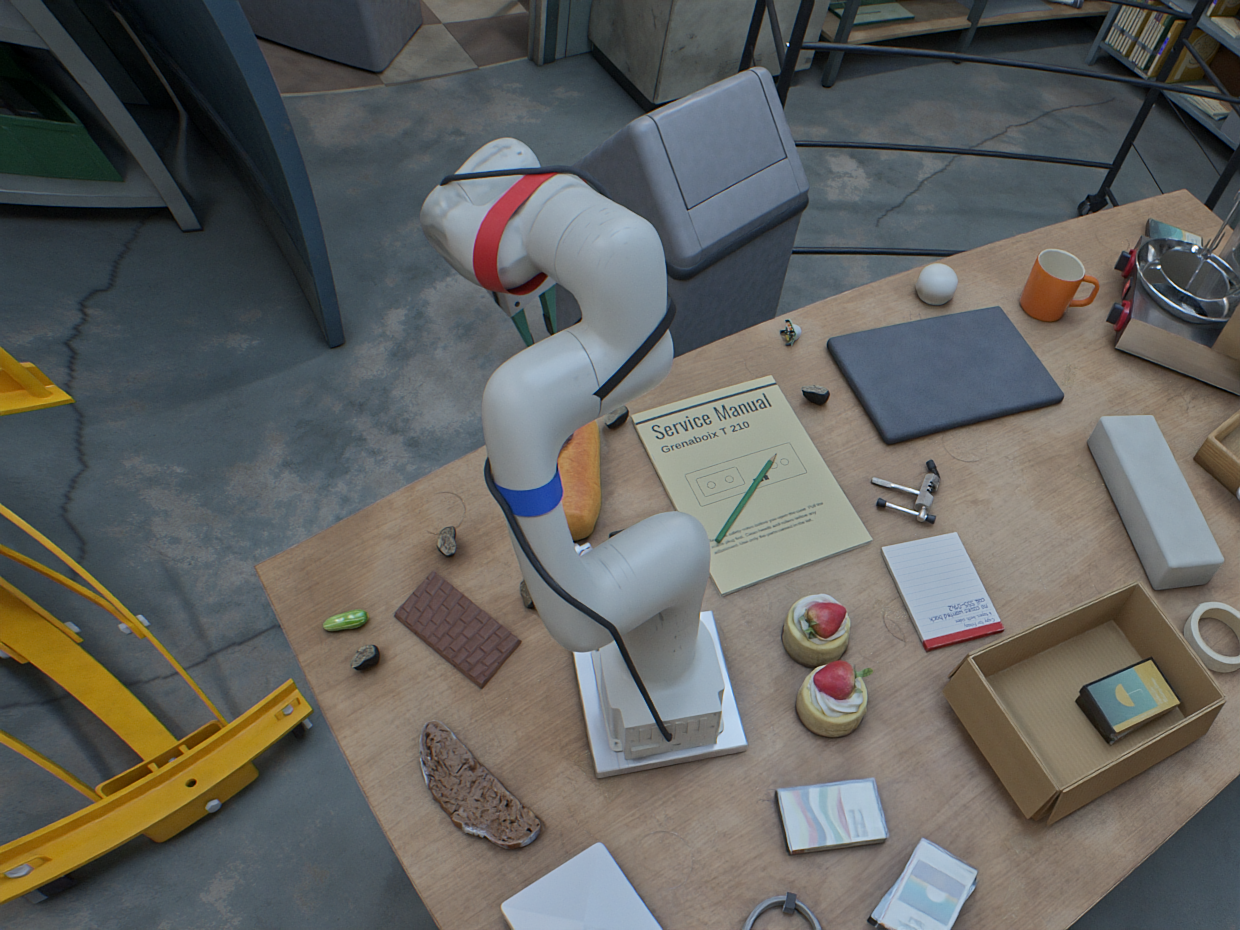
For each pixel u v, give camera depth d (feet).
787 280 8.771
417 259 7.394
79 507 5.395
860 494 4.557
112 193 6.294
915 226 9.750
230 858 4.795
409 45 8.679
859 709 3.906
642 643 3.239
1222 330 5.458
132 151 6.172
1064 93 12.187
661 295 2.533
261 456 6.025
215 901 4.662
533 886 3.127
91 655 5.014
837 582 4.292
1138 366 5.664
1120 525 5.019
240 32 4.810
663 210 5.388
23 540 5.204
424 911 5.183
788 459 4.483
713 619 3.932
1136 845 4.191
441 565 3.621
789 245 6.558
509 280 2.512
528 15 9.602
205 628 5.331
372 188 7.577
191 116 7.081
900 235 9.603
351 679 3.247
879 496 4.589
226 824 4.869
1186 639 4.794
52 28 5.670
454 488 3.798
